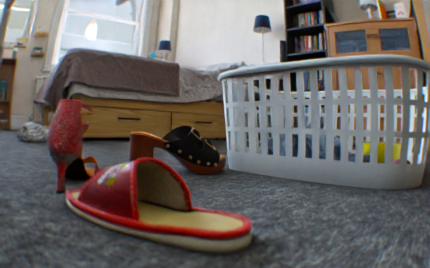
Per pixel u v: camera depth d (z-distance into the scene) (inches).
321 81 86.49
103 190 10.46
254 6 116.95
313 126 21.01
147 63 73.39
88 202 10.86
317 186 19.56
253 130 25.25
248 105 25.39
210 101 91.70
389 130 16.55
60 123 14.07
